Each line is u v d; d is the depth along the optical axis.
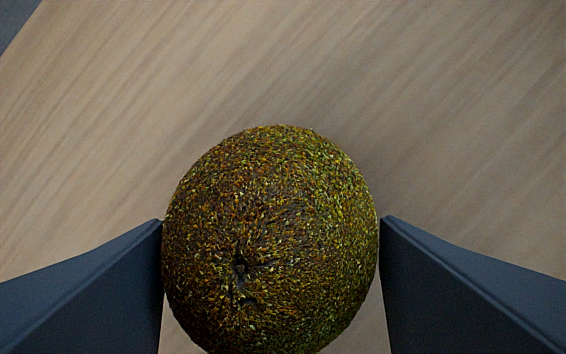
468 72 0.137
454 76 0.138
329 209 0.086
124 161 0.159
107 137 0.160
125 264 0.081
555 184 0.132
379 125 0.142
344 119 0.144
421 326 0.082
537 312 0.053
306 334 0.087
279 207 0.082
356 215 0.092
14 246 0.169
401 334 0.092
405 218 0.141
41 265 0.167
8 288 0.062
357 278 0.092
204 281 0.081
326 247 0.084
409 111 0.140
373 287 0.143
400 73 0.141
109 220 0.161
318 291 0.083
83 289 0.065
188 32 0.154
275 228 0.081
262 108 0.149
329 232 0.085
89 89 0.162
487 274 0.067
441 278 0.073
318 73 0.146
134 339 0.084
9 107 0.169
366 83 0.143
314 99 0.146
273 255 0.080
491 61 0.135
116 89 0.160
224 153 0.092
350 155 0.144
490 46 0.135
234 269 0.081
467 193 0.137
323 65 0.145
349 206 0.091
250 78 0.150
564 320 0.050
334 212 0.087
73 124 0.163
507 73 0.134
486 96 0.136
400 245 0.093
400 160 0.141
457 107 0.138
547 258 0.133
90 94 0.162
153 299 0.097
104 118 0.161
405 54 0.140
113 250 0.082
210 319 0.083
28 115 0.167
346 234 0.088
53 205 0.165
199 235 0.082
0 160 0.170
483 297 0.060
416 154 0.140
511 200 0.135
